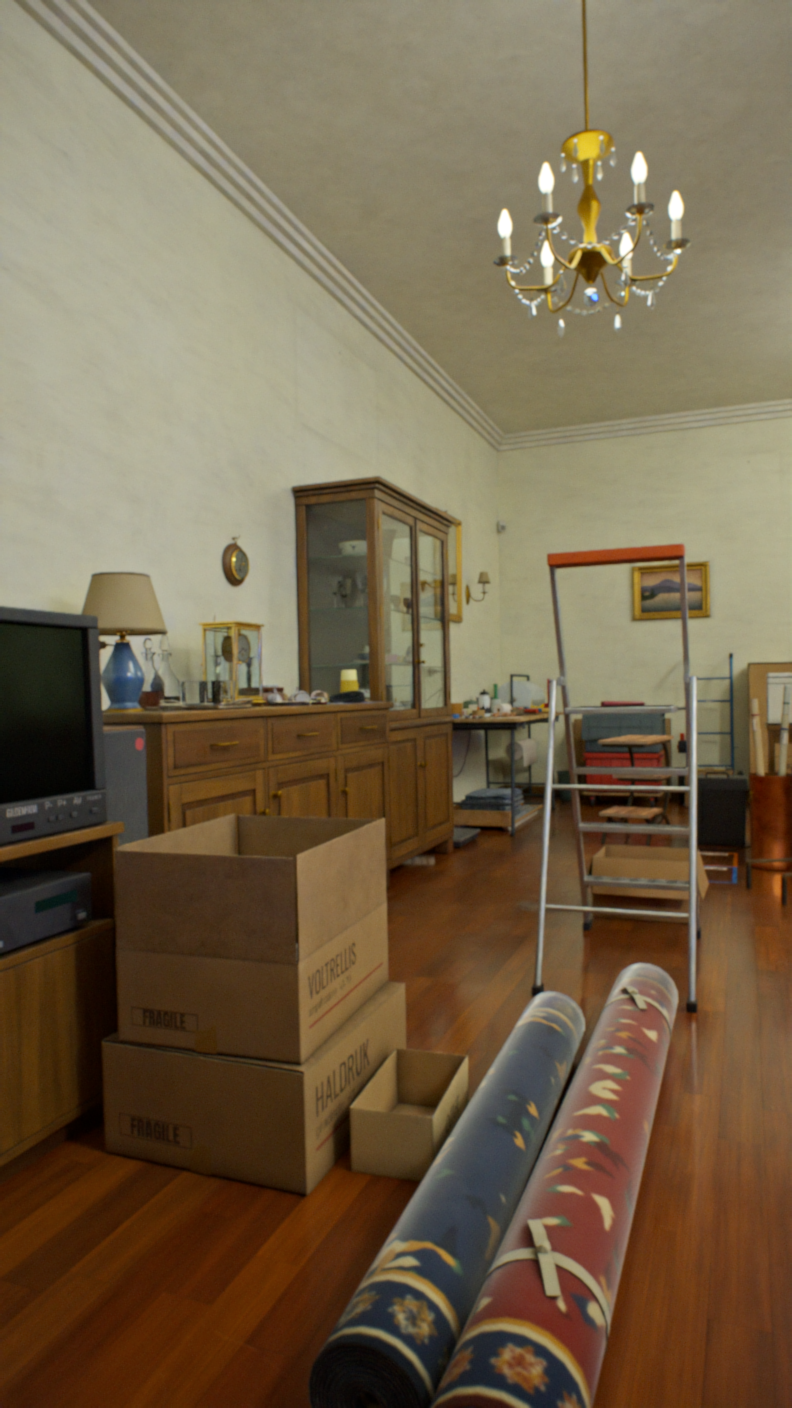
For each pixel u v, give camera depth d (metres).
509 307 5.161
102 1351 1.250
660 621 7.390
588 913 3.419
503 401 6.859
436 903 3.906
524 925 3.510
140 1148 1.772
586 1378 1.038
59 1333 1.287
